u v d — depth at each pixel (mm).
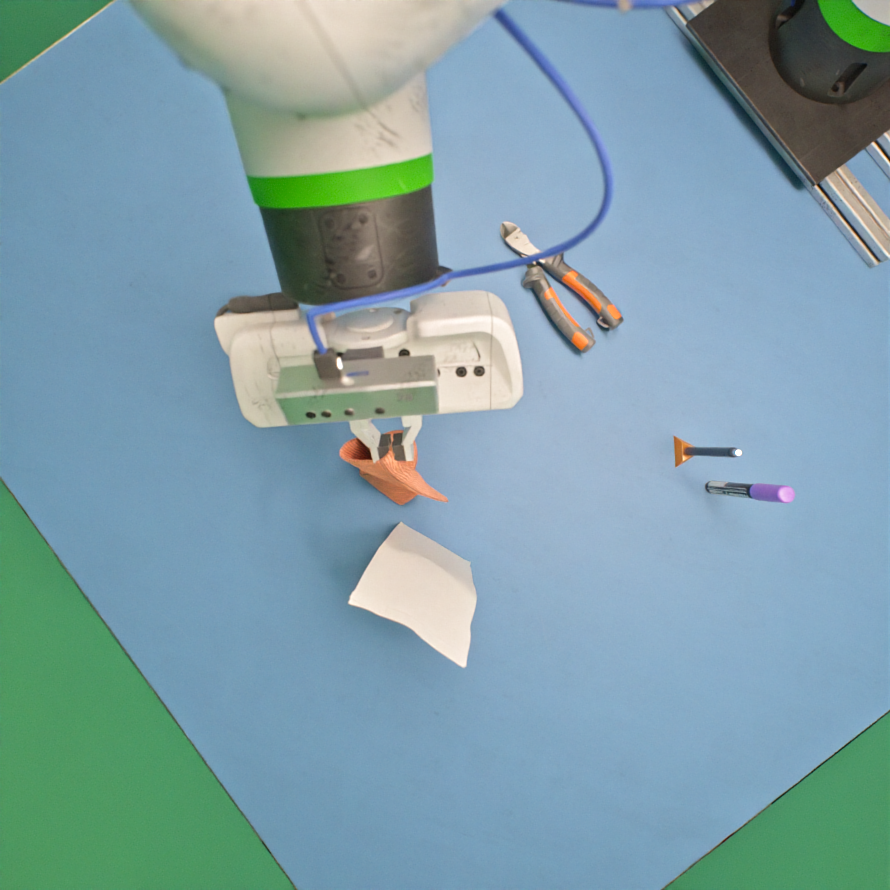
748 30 607
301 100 138
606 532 623
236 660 618
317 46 122
